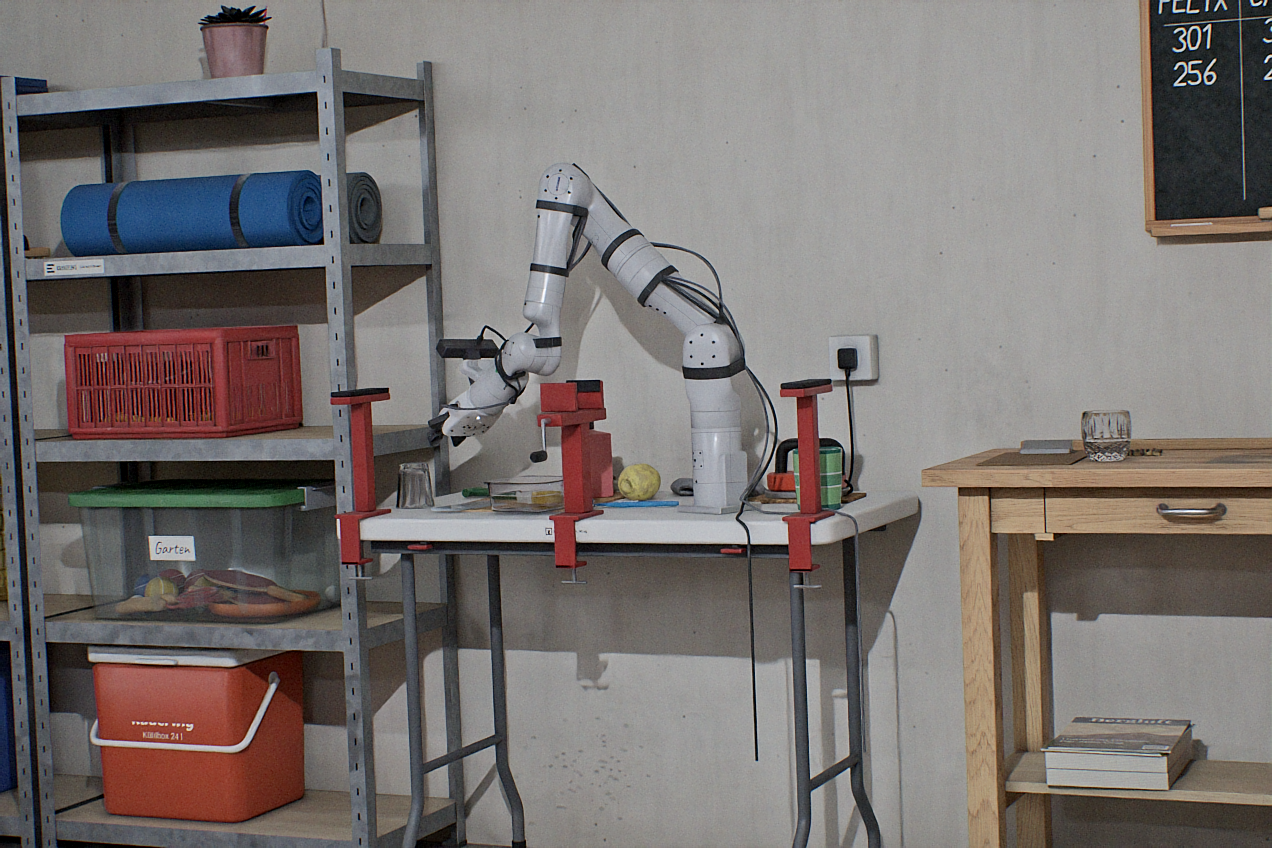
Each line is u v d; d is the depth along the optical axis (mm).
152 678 4905
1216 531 3922
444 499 4760
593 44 4786
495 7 4871
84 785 5310
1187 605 4370
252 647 4733
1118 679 4433
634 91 4756
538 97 4845
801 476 4100
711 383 4249
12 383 4943
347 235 4608
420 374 5004
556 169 4369
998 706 4112
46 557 5443
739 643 4745
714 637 4767
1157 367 4362
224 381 4781
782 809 4732
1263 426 4290
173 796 4911
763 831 4752
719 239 4703
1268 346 4277
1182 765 4173
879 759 4639
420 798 4521
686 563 4781
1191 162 4303
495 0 4870
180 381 4826
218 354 4776
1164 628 4390
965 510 4086
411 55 4960
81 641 4907
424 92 4896
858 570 4106
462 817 5006
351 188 4826
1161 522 3958
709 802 4797
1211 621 4354
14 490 4949
